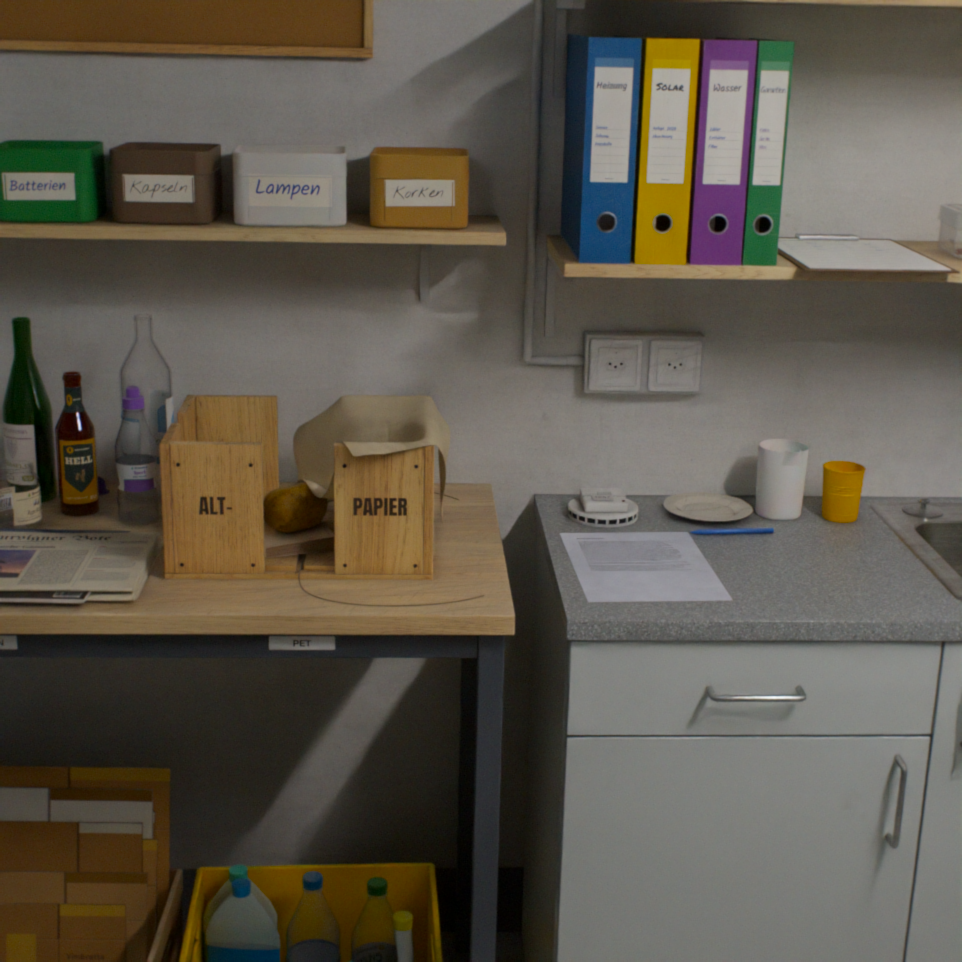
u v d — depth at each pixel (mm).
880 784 2188
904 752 2174
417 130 2426
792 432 2609
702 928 2247
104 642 2050
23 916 2472
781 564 2310
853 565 2313
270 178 2260
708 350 2558
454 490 2563
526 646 2707
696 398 2583
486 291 2510
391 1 2365
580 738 2143
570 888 2215
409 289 2503
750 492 2638
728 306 2537
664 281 2519
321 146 2397
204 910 2540
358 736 2744
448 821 2805
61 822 2476
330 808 2786
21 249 2454
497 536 2343
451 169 2269
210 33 2355
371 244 2478
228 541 2125
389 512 2123
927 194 2496
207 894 2531
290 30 2360
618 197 2183
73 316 2490
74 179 2250
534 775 2629
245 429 2352
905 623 2103
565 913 2228
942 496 2658
